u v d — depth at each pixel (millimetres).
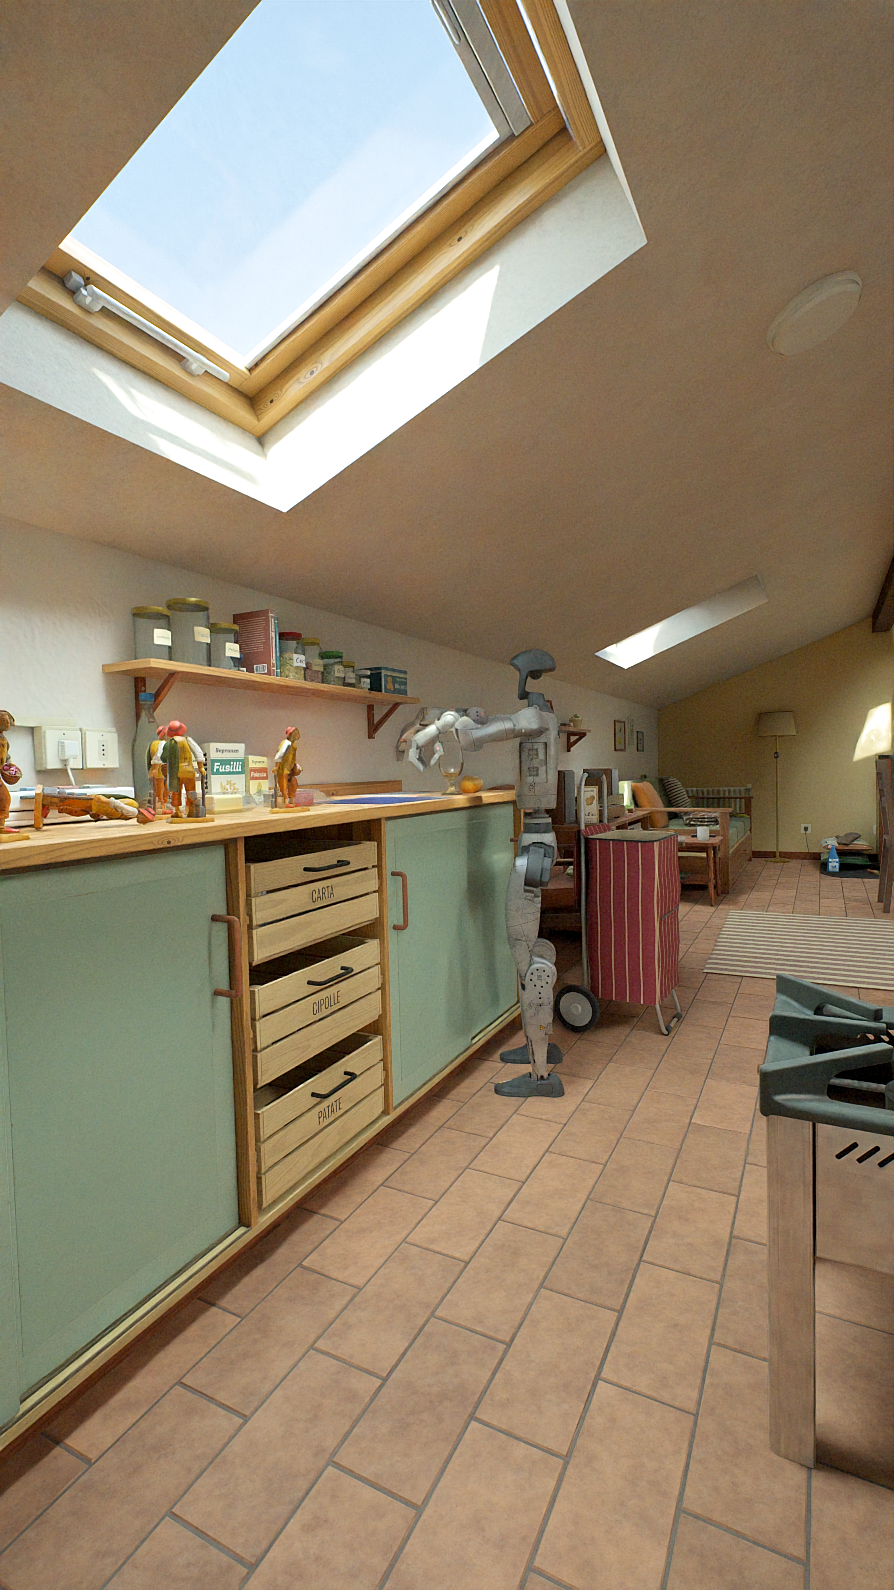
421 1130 1924
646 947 2483
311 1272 1390
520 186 1470
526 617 3271
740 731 7117
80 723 1657
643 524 2718
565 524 2482
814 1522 912
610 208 1430
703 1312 1264
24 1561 889
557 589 3064
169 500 1640
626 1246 1441
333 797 2382
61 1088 1071
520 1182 1672
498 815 2522
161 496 1618
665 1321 1245
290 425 1818
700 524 2920
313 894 1562
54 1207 1061
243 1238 1365
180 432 1583
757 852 7088
